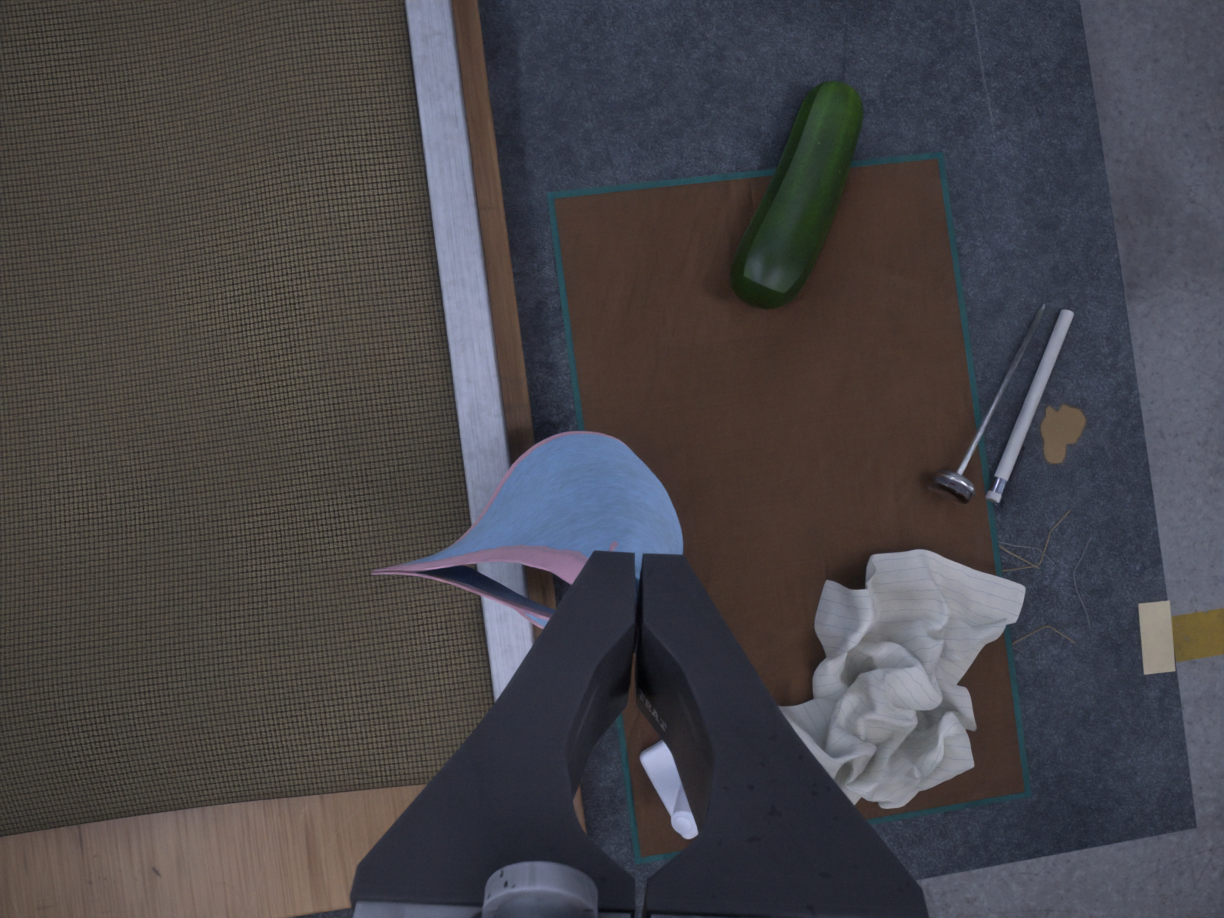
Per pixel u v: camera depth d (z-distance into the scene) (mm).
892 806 572
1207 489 1514
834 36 596
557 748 158
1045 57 606
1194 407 1516
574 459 402
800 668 581
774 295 535
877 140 596
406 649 518
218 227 530
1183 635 1503
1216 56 1537
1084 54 609
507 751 157
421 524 520
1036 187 603
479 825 145
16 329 531
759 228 540
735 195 586
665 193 583
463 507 523
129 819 530
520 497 398
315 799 538
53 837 526
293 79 522
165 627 511
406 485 520
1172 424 1513
